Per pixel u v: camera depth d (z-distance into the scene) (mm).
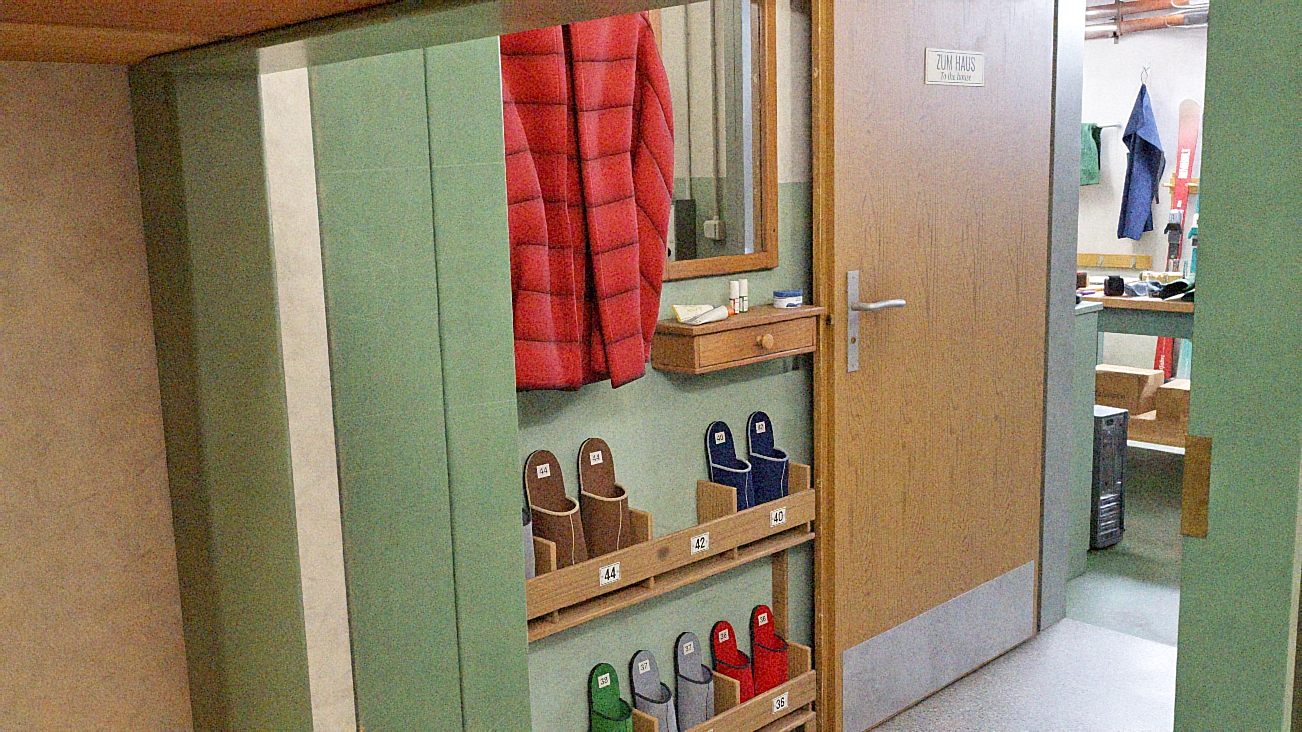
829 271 2547
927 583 2917
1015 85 2959
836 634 2677
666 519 2446
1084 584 3748
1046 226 3137
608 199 1997
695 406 2471
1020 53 2960
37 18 252
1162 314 4731
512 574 484
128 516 379
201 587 374
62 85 353
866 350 2645
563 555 2153
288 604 385
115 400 373
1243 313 1149
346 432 426
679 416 2441
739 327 2338
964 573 3032
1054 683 3054
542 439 2198
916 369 2788
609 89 1983
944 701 2971
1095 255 7207
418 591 455
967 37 2792
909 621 2877
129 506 379
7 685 359
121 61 347
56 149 353
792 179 2609
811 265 2685
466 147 448
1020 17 2943
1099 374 5349
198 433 360
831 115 2487
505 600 483
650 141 2050
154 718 392
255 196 363
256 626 378
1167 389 5169
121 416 374
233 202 358
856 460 2662
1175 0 6618
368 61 417
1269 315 1132
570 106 1950
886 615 2808
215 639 371
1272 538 1158
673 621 2492
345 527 430
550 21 249
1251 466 1163
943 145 2770
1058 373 3305
